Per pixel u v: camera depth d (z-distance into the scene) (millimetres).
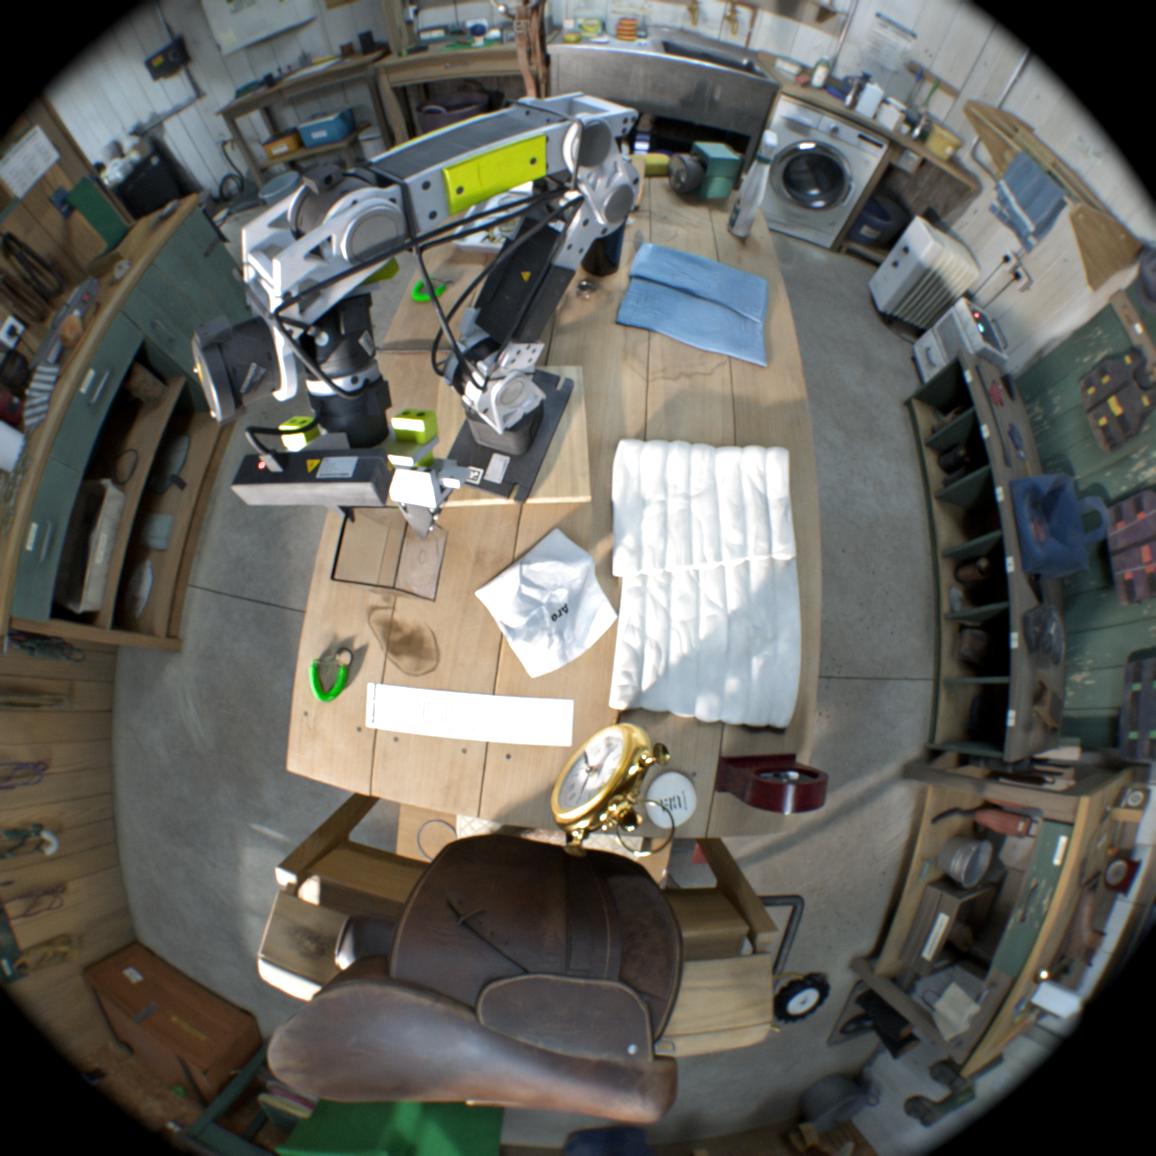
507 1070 266
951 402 1423
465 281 703
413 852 1039
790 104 1046
